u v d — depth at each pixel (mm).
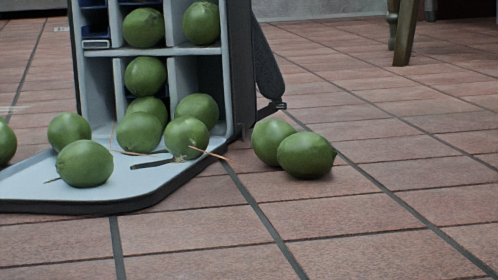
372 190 1214
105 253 1014
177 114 1481
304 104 1860
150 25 1479
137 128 1430
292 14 3608
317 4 3616
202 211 1155
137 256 1009
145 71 1497
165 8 1487
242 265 958
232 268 950
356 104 1832
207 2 1478
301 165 1259
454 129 1563
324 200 1178
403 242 1005
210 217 1129
